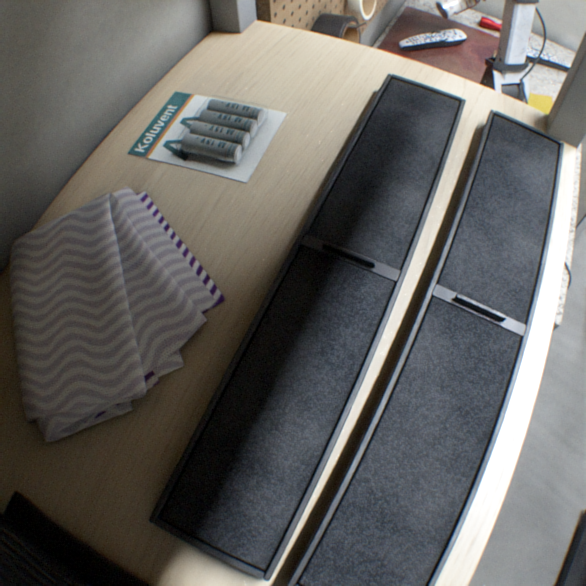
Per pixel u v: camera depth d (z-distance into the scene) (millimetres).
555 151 344
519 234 306
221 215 339
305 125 379
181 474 243
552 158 340
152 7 354
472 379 262
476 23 1165
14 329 283
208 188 351
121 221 320
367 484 238
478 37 1122
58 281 294
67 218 311
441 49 1083
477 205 317
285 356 272
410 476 239
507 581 1280
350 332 278
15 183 308
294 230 332
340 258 298
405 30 1122
